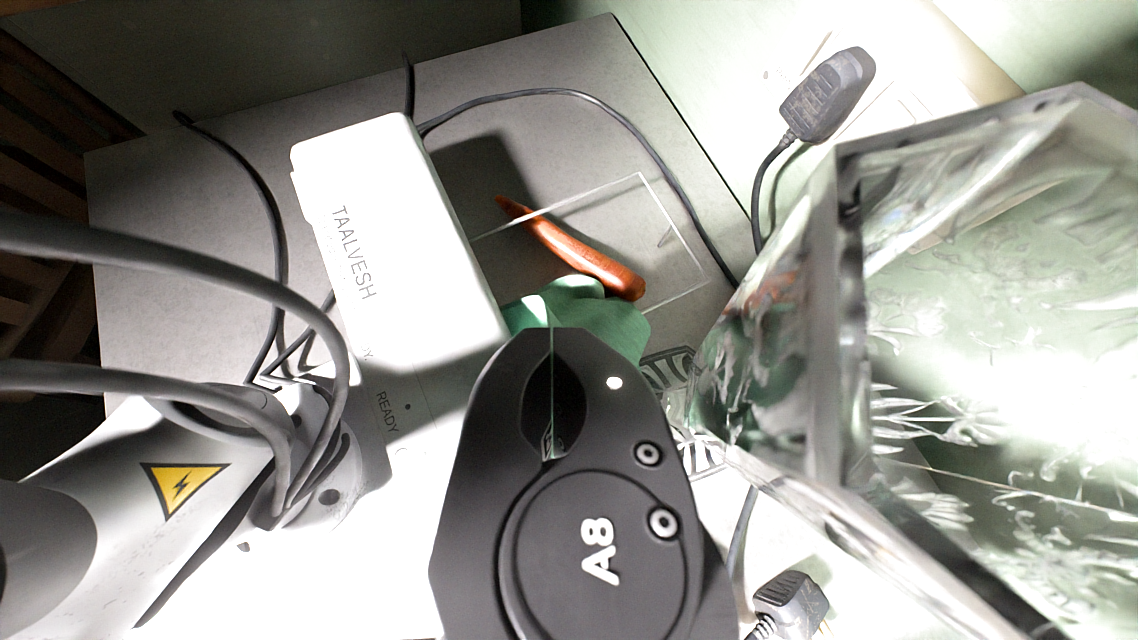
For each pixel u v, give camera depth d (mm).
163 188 342
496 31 625
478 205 352
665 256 345
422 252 241
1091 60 155
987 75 176
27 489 121
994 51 179
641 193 365
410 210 251
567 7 558
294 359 300
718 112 359
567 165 371
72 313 598
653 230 353
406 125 274
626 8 429
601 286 309
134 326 302
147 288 313
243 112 373
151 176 346
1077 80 161
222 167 352
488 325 229
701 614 77
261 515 197
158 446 147
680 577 71
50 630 133
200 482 156
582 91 402
